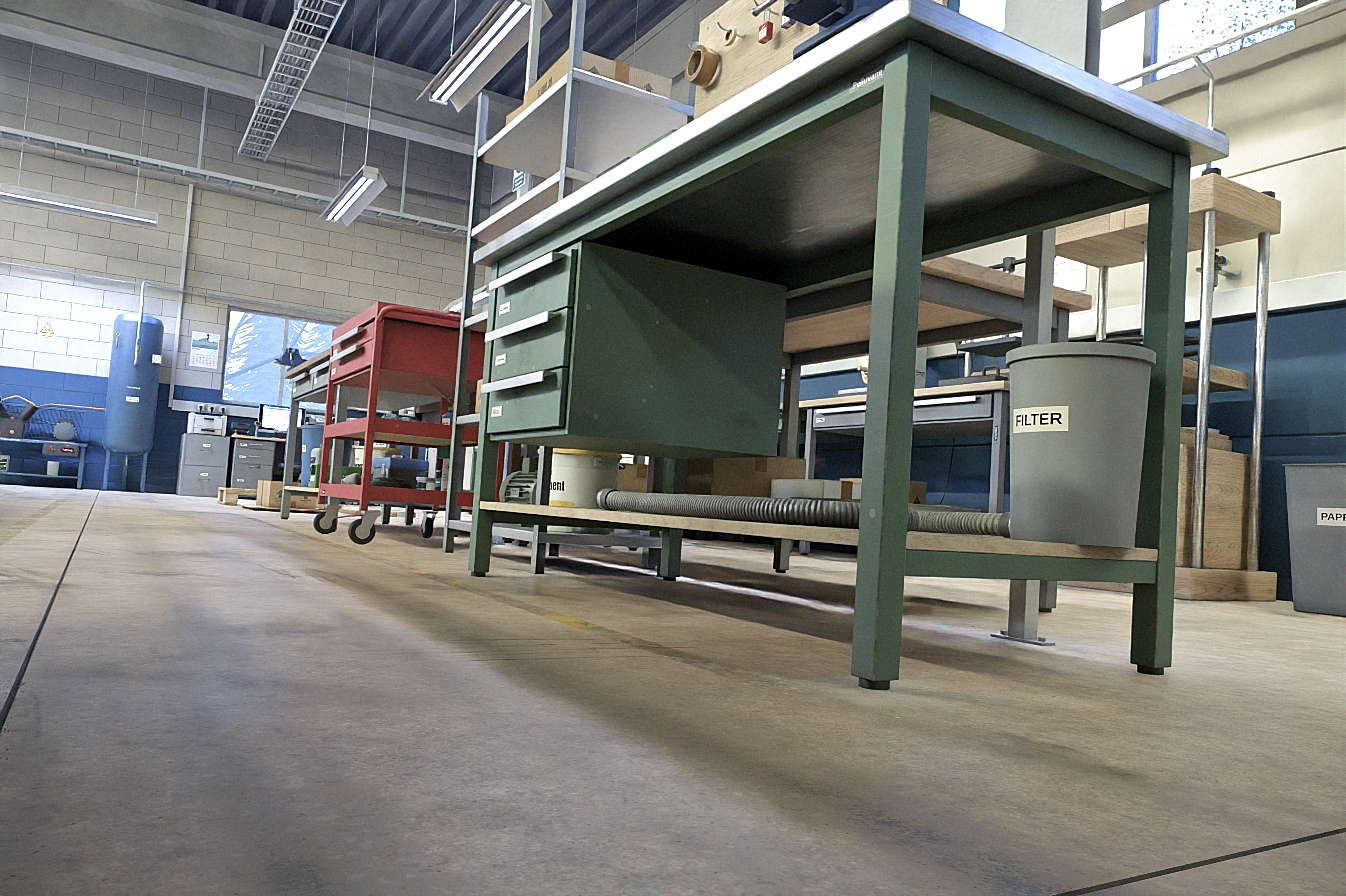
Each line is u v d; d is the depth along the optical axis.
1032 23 1.943
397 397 5.063
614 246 2.329
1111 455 1.407
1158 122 1.452
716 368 2.303
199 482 10.861
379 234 12.556
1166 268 1.540
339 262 12.290
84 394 10.830
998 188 1.762
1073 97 1.376
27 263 10.567
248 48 9.961
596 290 2.139
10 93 10.504
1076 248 4.322
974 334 2.875
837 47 1.301
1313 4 3.840
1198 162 1.580
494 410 2.460
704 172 1.666
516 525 3.233
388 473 4.725
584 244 2.125
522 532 2.848
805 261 2.350
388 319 3.640
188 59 9.588
